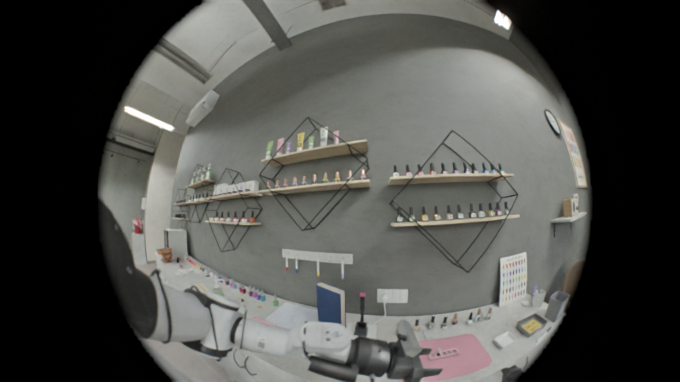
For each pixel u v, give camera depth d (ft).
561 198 1.076
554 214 1.182
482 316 1.336
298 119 3.062
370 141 2.528
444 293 1.874
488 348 0.704
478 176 1.647
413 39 2.568
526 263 1.358
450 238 1.981
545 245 1.231
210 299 0.522
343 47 3.140
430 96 2.306
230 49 3.823
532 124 1.479
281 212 2.848
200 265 3.176
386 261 2.211
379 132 2.503
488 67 1.873
